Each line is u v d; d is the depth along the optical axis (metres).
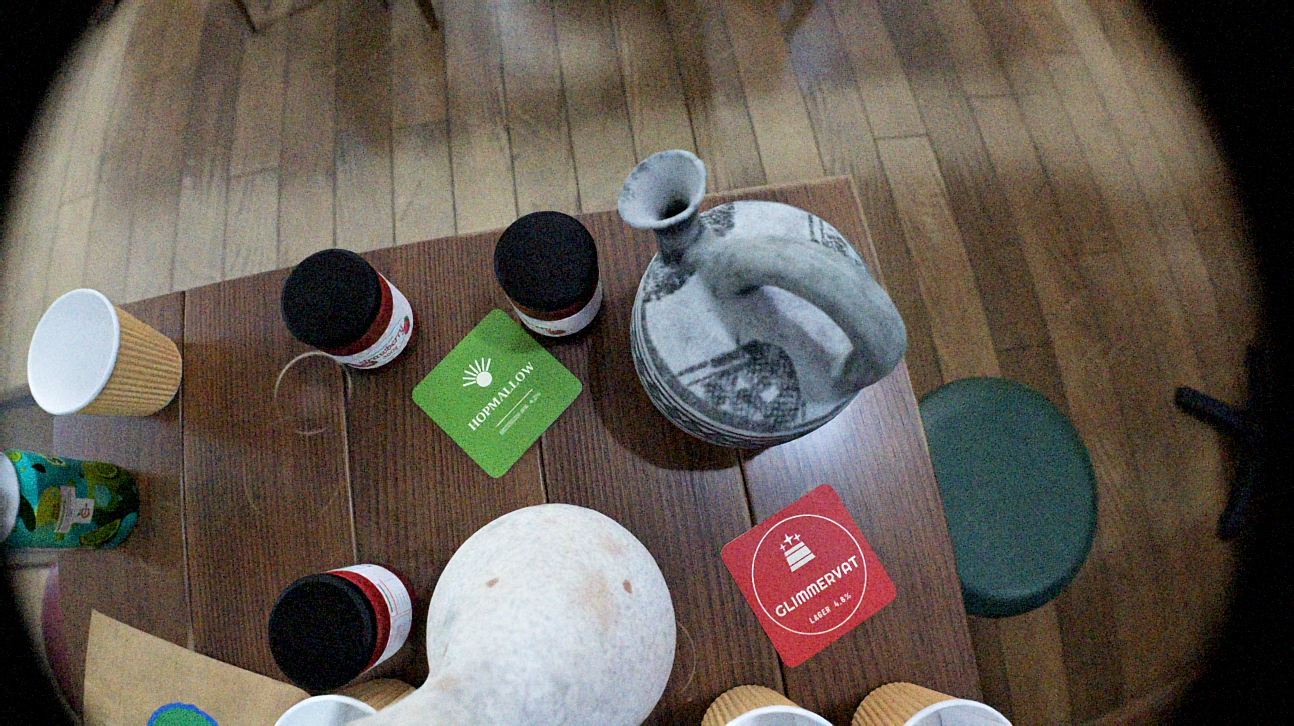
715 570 0.385
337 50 1.347
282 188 1.265
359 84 1.322
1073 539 0.651
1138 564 1.064
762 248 0.261
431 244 0.437
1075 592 1.057
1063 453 0.674
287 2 1.389
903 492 0.394
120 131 1.318
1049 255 1.209
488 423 0.406
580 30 1.344
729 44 1.330
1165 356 1.157
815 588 0.380
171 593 0.383
